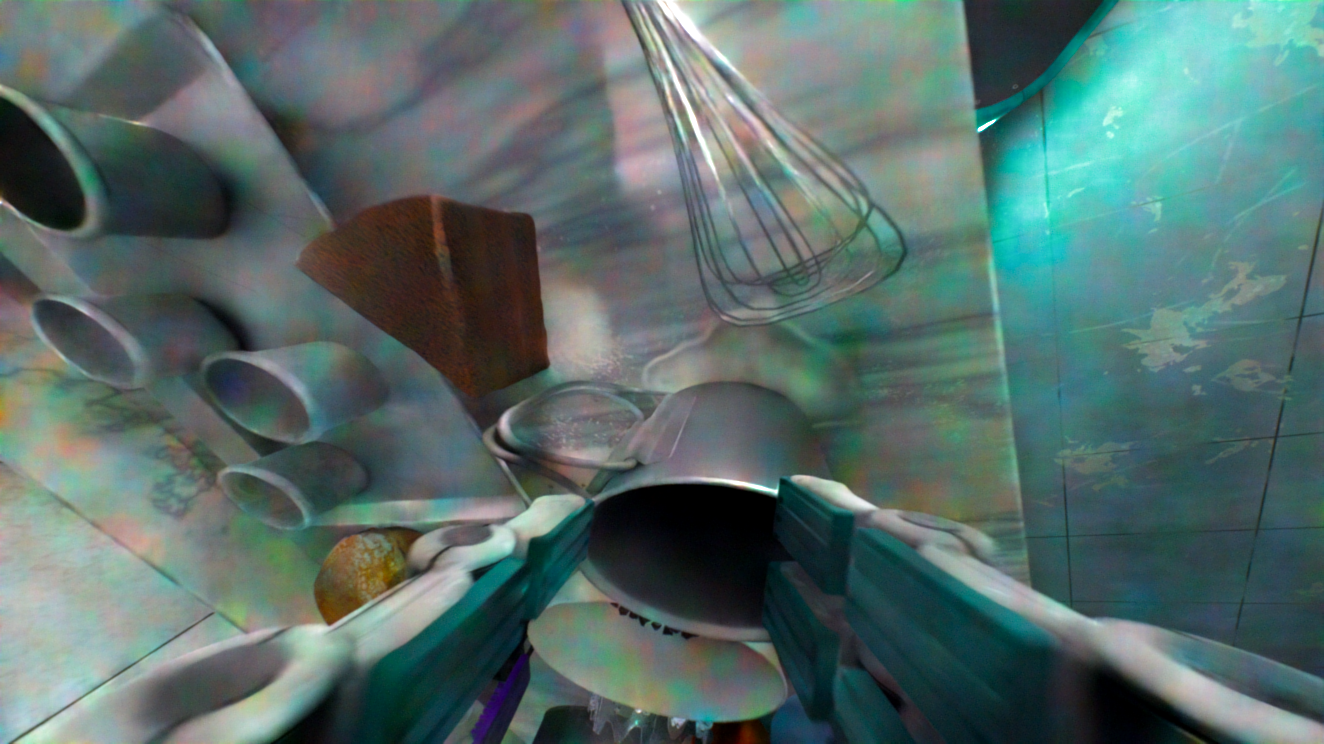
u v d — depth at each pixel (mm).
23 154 188
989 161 766
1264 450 911
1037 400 970
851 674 50
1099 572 1178
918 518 55
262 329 262
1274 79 636
